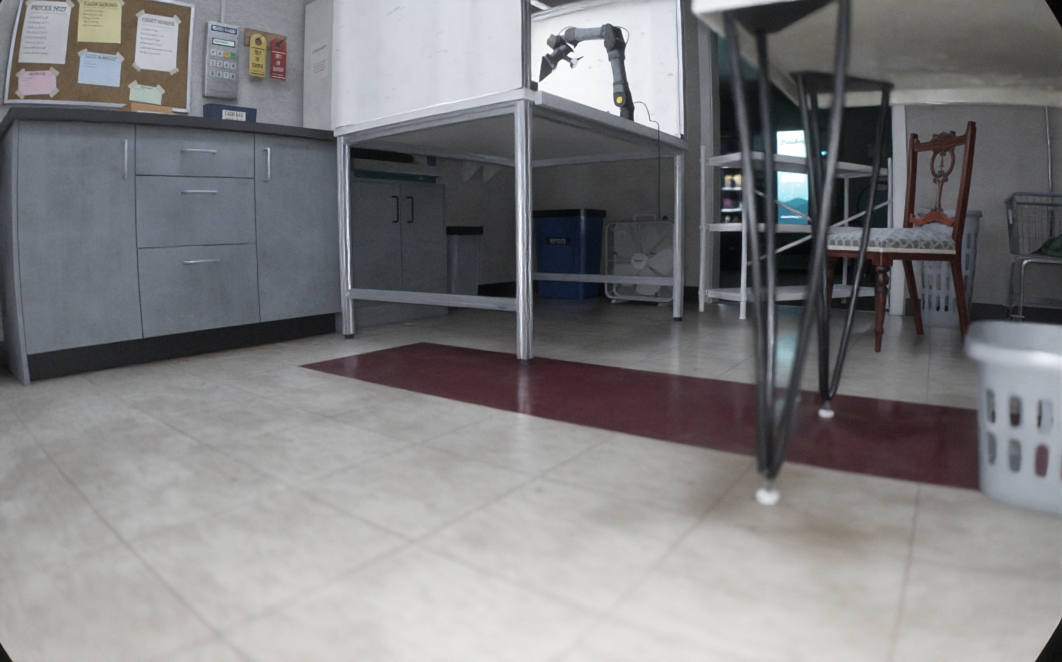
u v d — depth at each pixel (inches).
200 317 86.38
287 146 95.93
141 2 87.87
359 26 91.69
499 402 62.11
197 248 85.10
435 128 86.73
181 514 34.69
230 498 37.59
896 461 41.94
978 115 111.10
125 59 87.66
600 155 126.86
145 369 77.25
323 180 102.41
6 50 70.67
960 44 35.58
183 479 40.27
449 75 81.24
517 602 26.92
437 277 132.65
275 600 26.34
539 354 87.70
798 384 34.49
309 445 48.61
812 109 53.99
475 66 78.33
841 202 283.64
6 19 68.86
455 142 109.73
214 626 23.79
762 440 36.31
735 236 301.08
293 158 97.12
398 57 86.67
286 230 97.44
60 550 28.36
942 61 40.11
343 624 24.83
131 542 30.49
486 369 77.94
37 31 73.99
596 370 76.66
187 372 75.75
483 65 77.25
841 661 21.00
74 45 79.91
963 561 26.93
